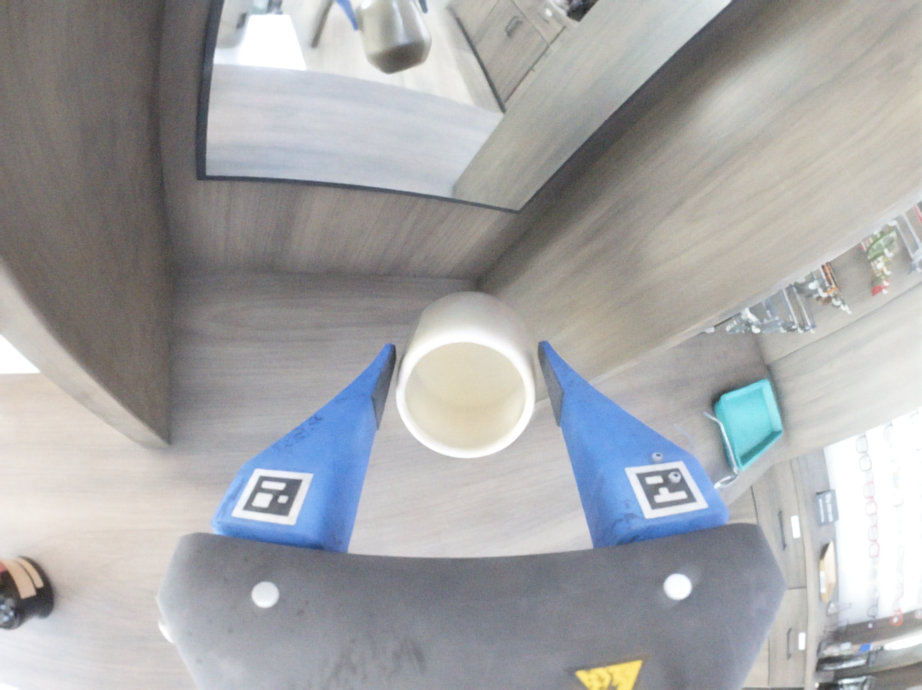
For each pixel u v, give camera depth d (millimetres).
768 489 1008
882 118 117
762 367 948
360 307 428
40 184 62
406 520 362
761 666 846
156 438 238
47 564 162
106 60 79
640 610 58
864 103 125
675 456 101
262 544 73
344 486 104
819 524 884
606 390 565
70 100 64
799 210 188
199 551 67
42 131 54
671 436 605
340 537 96
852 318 716
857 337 721
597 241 348
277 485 93
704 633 50
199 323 333
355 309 424
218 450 302
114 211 137
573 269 376
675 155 268
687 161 260
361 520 342
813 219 180
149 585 218
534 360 185
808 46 146
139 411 192
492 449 176
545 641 55
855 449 986
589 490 108
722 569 62
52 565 165
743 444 728
